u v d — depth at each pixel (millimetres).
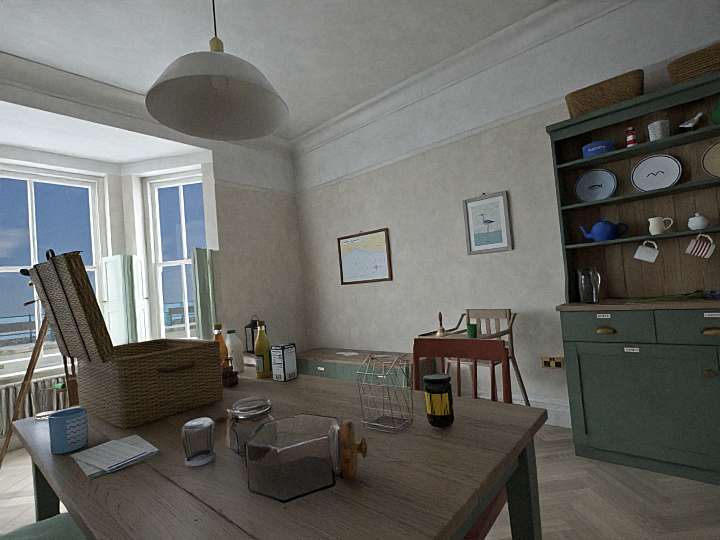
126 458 871
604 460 2097
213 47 1148
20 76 2614
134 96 3089
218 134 1345
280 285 4201
